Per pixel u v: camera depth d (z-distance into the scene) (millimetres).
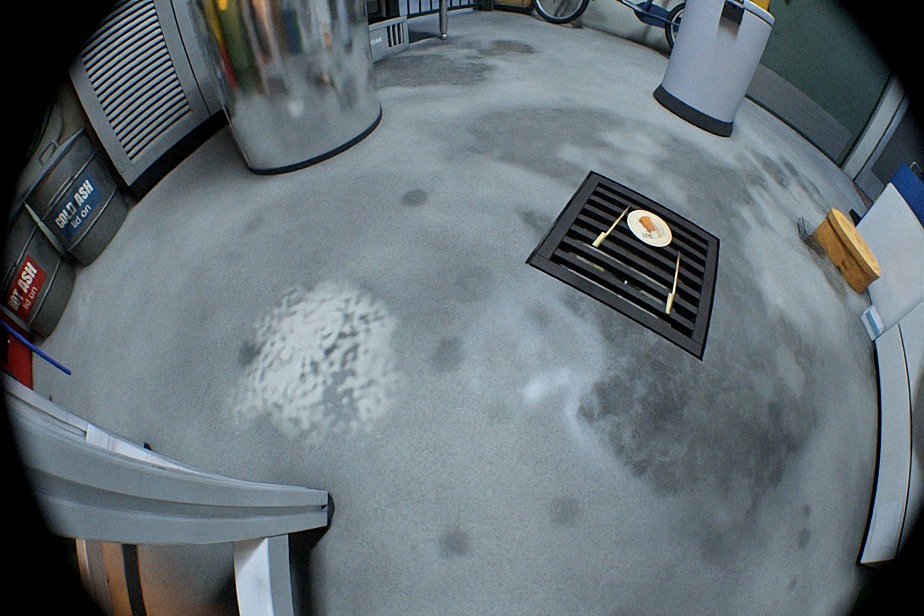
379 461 330
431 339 405
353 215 511
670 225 533
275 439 330
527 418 360
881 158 743
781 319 440
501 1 1724
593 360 397
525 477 327
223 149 676
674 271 484
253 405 348
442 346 401
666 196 575
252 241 485
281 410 349
